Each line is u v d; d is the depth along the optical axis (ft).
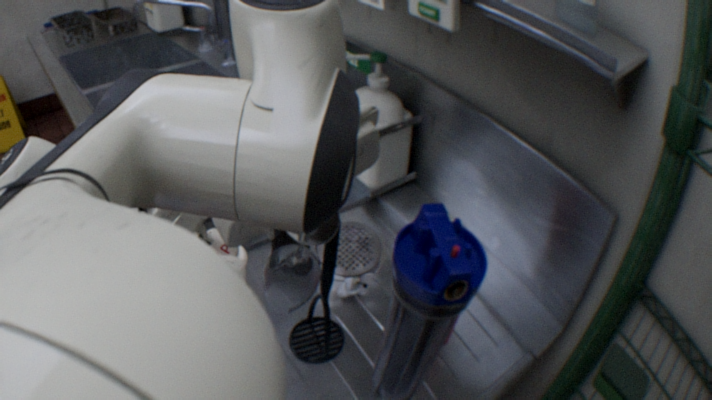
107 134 0.954
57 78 6.426
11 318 0.344
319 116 0.893
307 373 2.358
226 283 0.421
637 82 1.009
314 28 0.901
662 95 0.845
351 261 2.608
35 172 0.801
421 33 2.728
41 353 0.312
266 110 0.933
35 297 0.366
